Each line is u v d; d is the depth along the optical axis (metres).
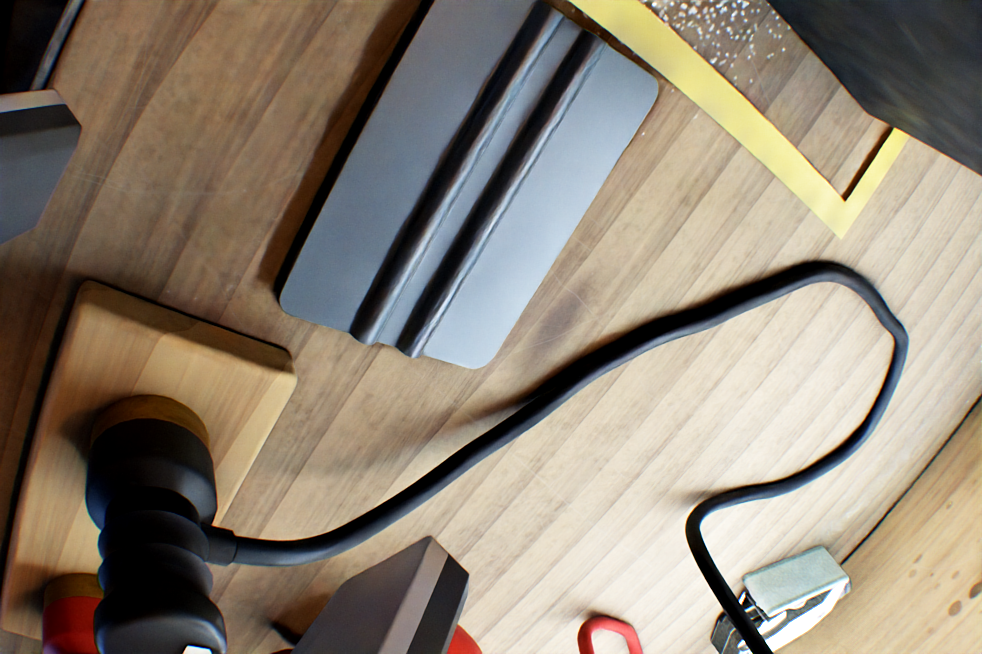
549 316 0.226
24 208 0.078
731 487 0.329
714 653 0.461
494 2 0.159
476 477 0.255
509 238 0.198
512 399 0.240
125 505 0.145
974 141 0.161
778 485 0.341
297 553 0.176
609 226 0.216
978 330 0.362
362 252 0.184
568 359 0.240
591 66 0.174
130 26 0.136
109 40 0.135
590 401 0.255
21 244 0.151
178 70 0.146
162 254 0.168
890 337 0.317
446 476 0.225
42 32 0.809
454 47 0.162
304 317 0.188
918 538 0.422
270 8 0.147
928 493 0.428
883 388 0.338
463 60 0.165
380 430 0.227
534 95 0.177
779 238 0.247
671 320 0.245
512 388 0.238
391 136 0.169
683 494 0.315
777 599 0.379
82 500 0.179
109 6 0.131
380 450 0.231
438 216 0.182
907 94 0.172
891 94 0.184
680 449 0.294
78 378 0.160
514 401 0.241
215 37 0.145
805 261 0.260
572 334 0.234
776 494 0.339
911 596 0.409
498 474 0.259
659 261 0.231
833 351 0.301
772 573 0.397
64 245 0.156
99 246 0.160
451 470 0.226
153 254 0.167
